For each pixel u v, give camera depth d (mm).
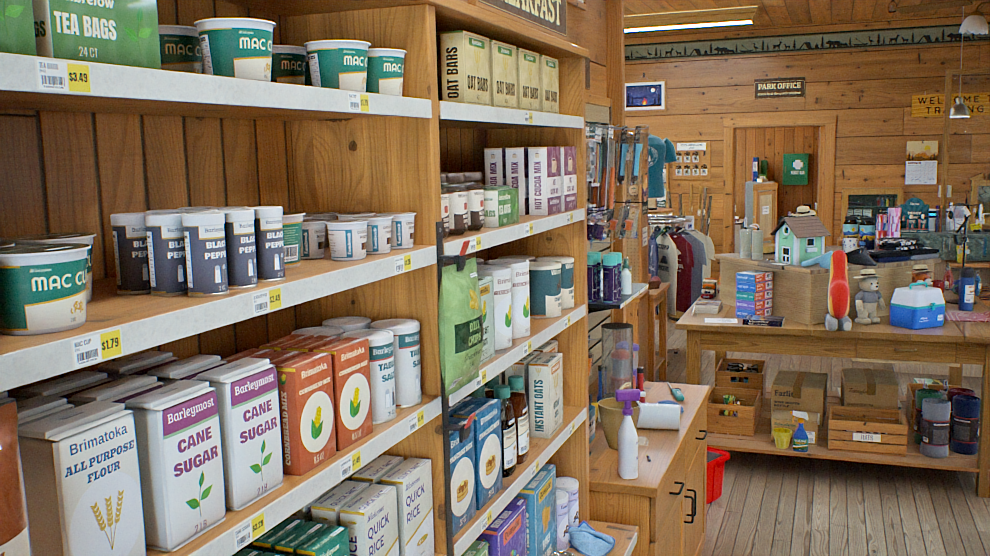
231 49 1081
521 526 2068
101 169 1201
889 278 5014
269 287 1091
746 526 4303
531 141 2492
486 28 1812
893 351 4634
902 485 4766
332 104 1213
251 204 1515
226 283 1040
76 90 801
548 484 2261
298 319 1659
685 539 3362
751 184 12907
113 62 872
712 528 4291
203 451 1009
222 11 1429
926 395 4892
